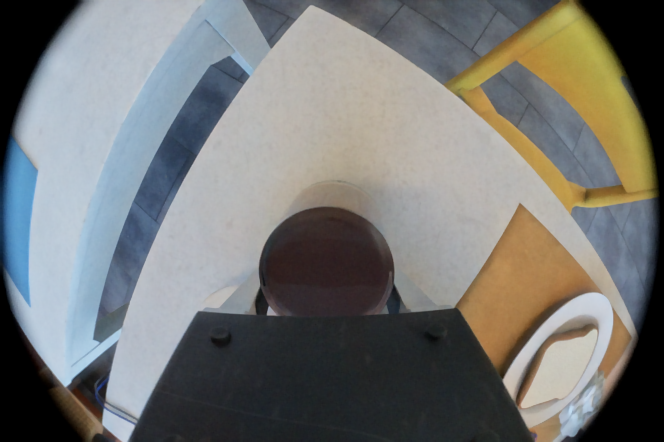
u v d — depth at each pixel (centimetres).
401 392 5.9
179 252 25.2
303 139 23.4
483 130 22.6
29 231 26.1
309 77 22.7
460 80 49.2
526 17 84.1
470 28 87.6
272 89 22.9
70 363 31.7
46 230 26.0
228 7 26.1
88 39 22.3
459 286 24.5
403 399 5.7
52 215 25.6
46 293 27.5
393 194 23.7
